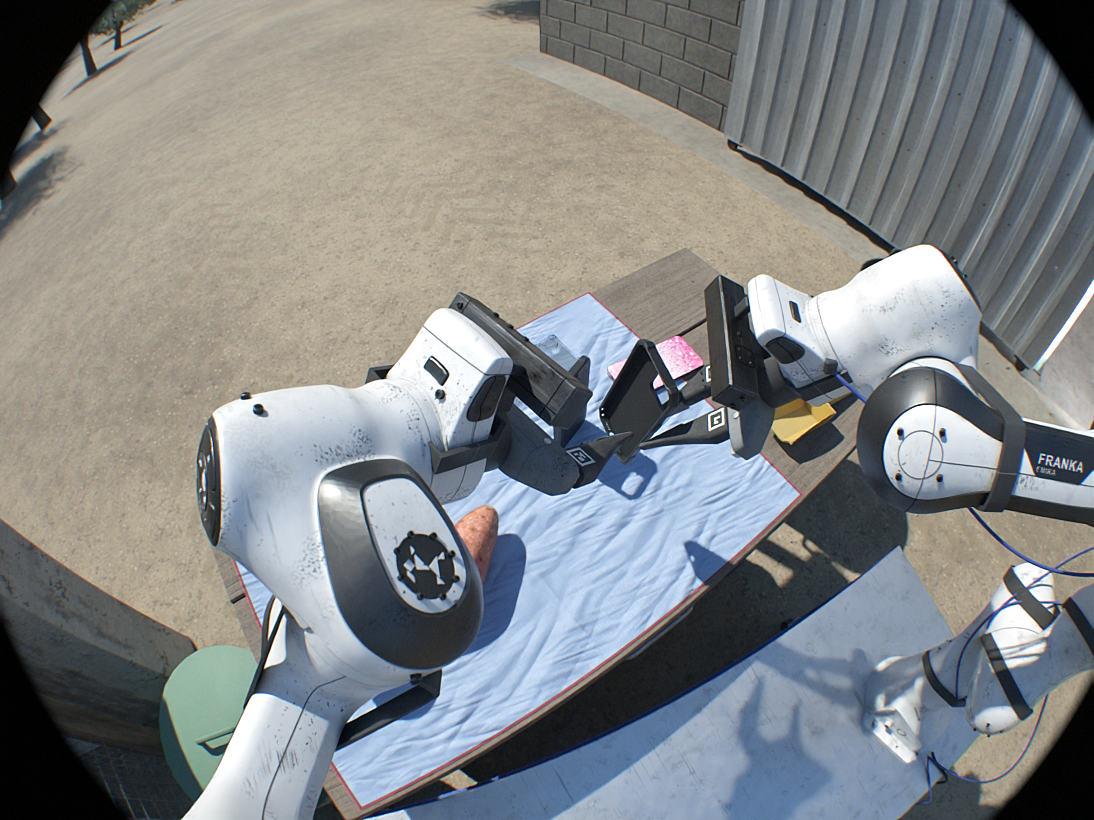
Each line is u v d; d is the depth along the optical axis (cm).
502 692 62.2
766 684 76.8
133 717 102.9
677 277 108.2
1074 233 142.0
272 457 23.4
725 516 77.2
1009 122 146.3
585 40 368.7
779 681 76.9
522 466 38.9
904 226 230.8
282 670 26.8
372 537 23.1
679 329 99.5
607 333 98.3
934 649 62.2
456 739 58.0
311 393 27.4
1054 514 23.9
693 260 111.8
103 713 91.4
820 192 265.0
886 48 177.9
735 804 64.4
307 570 22.4
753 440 45.5
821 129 242.5
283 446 24.0
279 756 22.5
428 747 57.1
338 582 22.2
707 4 262.5
